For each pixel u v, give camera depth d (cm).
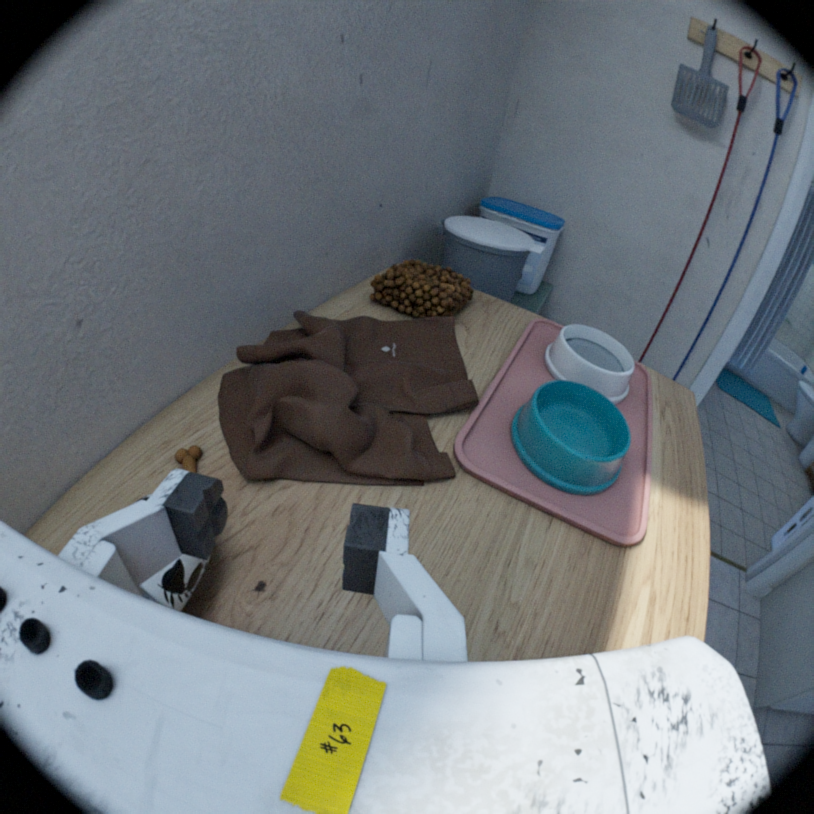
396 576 7.2
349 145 37.9
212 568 22.3
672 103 47.3
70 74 8.7
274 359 34.5
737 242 60.6
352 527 8.4
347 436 28.4
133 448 27.8
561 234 85.3
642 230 73.5
